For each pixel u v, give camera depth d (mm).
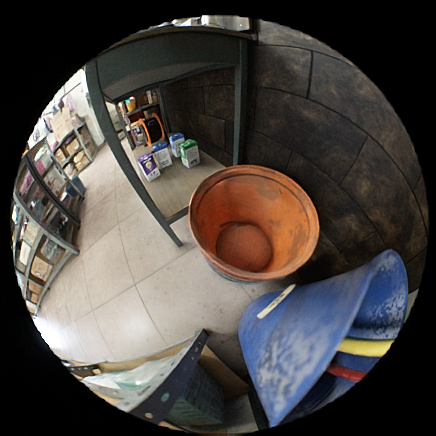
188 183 522
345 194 206
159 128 617
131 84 159
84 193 982
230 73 214
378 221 137
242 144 387
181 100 515
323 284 162
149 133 599
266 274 203
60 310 299
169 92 538
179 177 546
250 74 182
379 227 137
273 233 454
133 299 496
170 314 473
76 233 700
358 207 184
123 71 56
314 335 75
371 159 103
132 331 405
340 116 111
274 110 234
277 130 273
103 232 696
